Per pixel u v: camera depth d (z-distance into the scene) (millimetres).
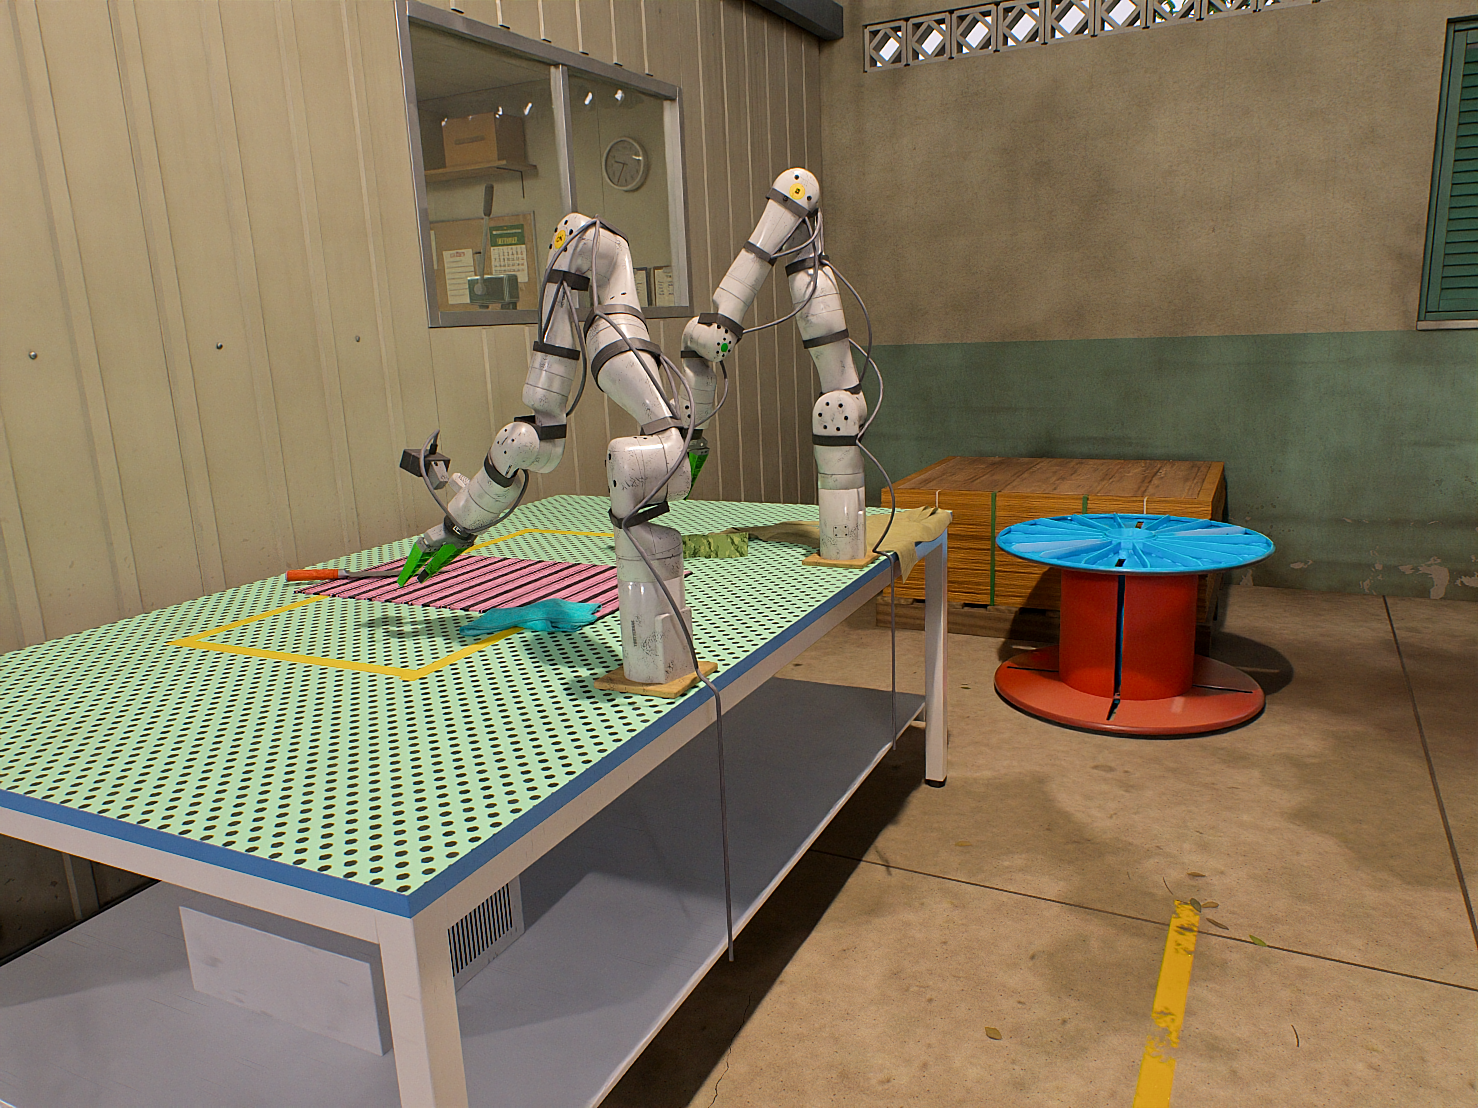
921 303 4856
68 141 1926
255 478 2322
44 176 1888
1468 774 2664
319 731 1336
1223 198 4201
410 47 2631
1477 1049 1706
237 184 2227
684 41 3773
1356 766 2736
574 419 3331
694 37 3832
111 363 2023
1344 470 4214
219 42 2169
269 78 2287
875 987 1930
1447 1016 1786
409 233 2674
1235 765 2774
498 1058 1442
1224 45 4086
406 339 2689
